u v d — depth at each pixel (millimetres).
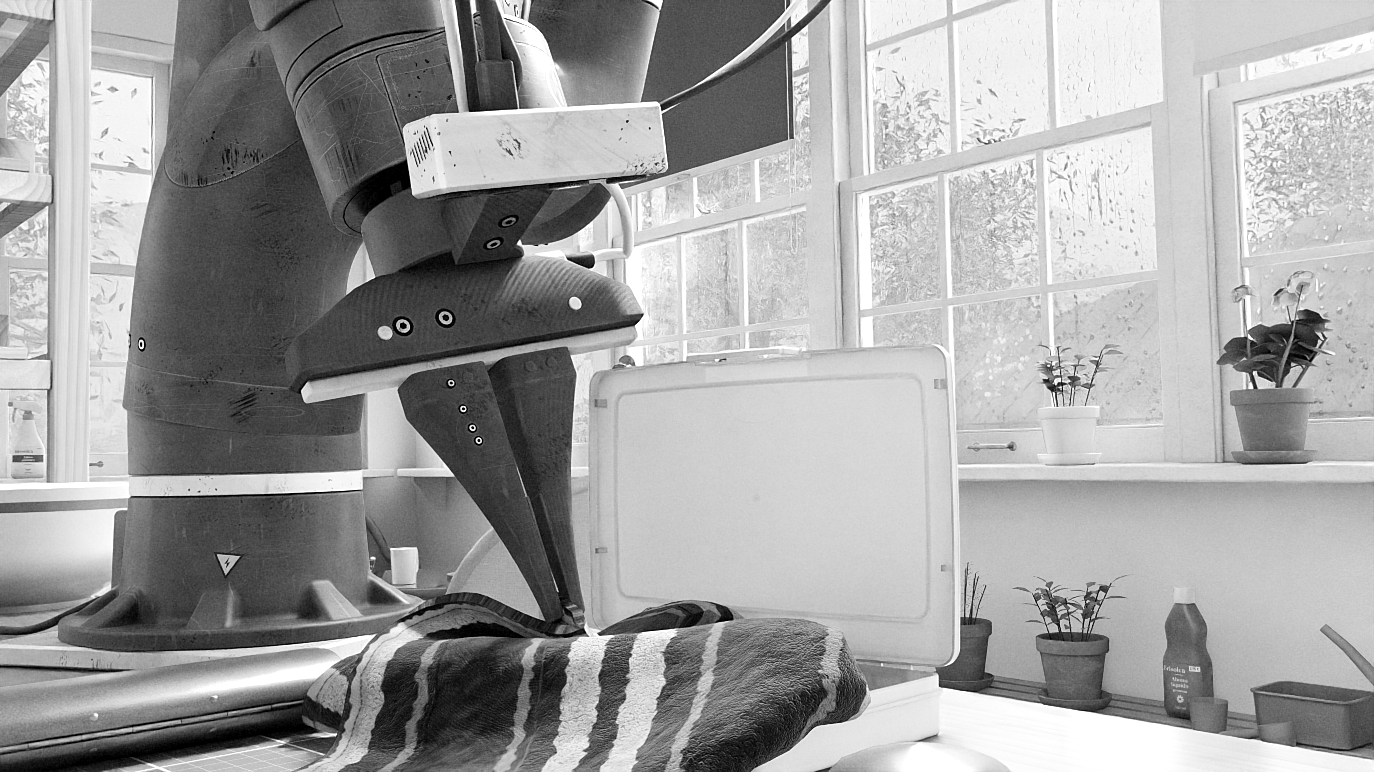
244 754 482
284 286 725
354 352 472
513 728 440
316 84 502
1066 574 2691
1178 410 2531
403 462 5001
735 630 438
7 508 925
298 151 704
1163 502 2520
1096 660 2420
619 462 644
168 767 463
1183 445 2519
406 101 493
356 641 716
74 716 457
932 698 496
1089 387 2575
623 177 456
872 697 465
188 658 675
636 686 430
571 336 531
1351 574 2237
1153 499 2537
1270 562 2350
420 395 483
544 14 846
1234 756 457
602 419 652
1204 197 2495
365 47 496
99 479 4156
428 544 4942
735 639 431
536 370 510
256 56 696
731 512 596
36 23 1415
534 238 877
